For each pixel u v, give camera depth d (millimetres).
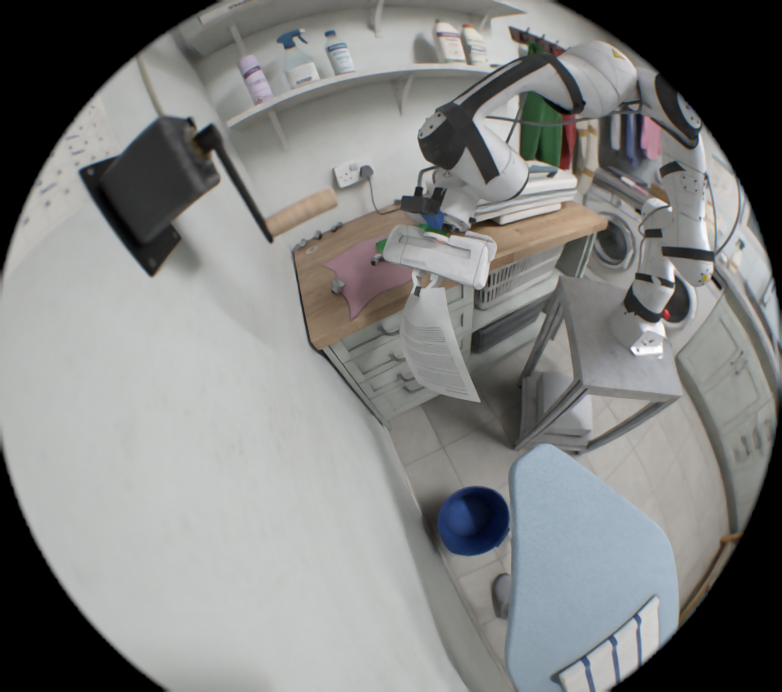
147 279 126
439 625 320
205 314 206
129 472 68
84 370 56
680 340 755
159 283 141
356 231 819
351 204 845
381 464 745
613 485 783
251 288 359
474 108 170
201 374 171
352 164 681
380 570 293
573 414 855
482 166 237
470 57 328
